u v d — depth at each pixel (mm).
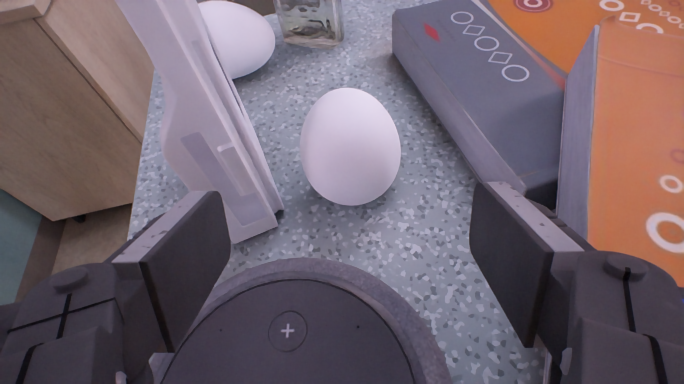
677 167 113
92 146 1037
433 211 175
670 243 102
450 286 154
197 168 128
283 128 218
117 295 55
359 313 109
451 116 190
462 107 175
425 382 97
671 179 112
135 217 193
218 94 121
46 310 50
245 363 104
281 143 211
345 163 145
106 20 997
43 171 1074
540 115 167
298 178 195
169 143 116
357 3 289
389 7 280
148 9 85
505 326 142
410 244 167
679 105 125
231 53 219
